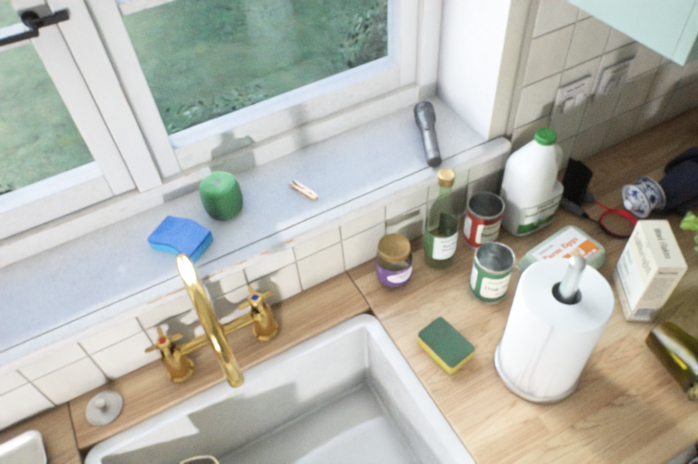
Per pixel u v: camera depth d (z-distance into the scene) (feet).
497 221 3.807
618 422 3.153
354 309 3.767
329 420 4.126
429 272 3.921
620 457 3.031
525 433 3.151
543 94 3.702
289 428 4.109
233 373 2.630
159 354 3.363
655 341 3.287
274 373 3.582
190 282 2.535
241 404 3.640
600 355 3.424
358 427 4.076
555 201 3.905
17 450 3.283
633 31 2.589
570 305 2.788
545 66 3.520
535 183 3.649
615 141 4.586
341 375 4.043
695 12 2.293
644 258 3.303
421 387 3.408
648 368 3.347
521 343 2.992
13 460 3.246
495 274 3.469
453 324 3.638
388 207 3.715
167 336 3.294
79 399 3.484
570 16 3.321
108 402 3.428
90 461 3.259
